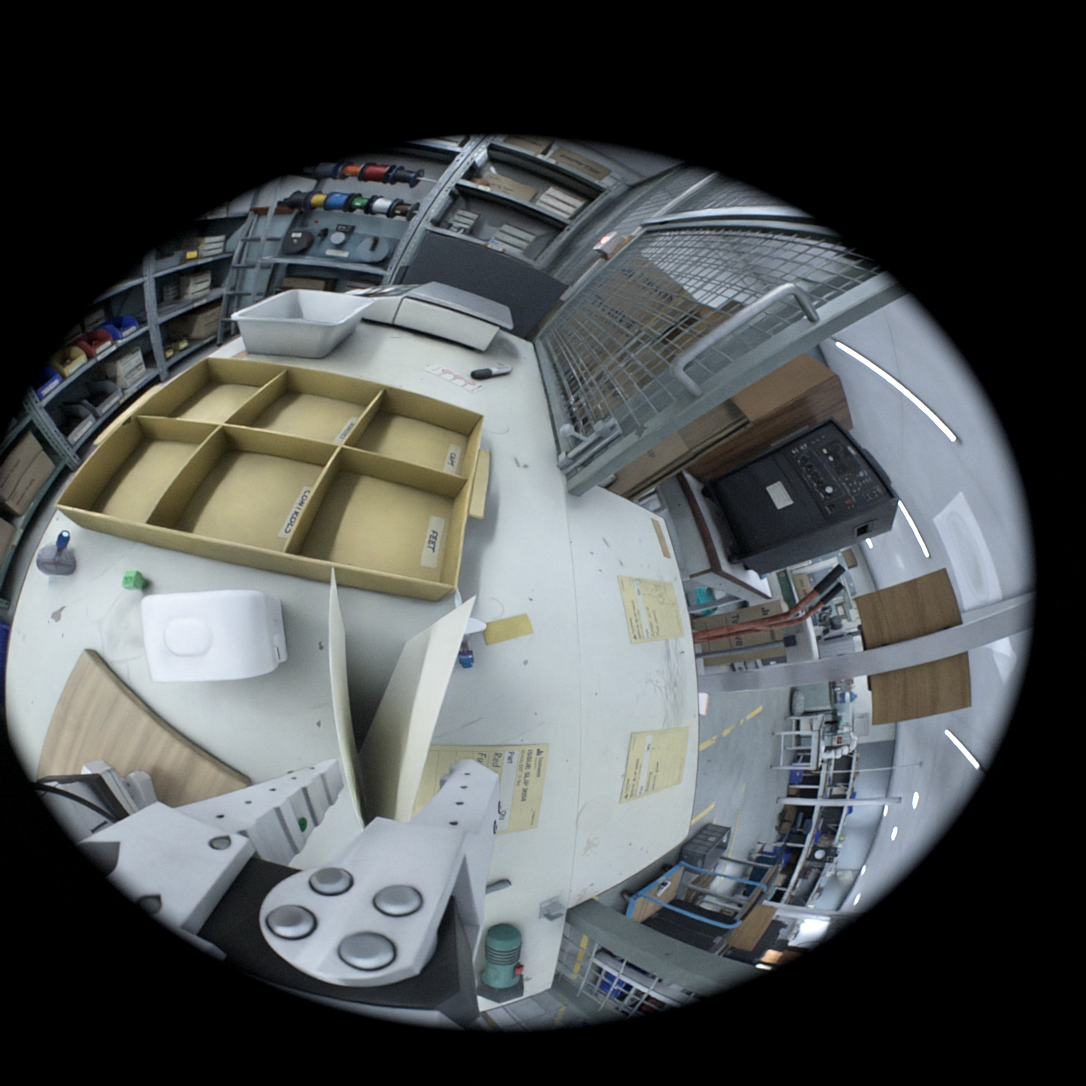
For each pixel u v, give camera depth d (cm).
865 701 264.0
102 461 7.8
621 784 25.0
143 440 11.8
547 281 44.7
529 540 30.7
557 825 19.9
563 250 74.2
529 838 18.2
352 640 19.0
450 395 34.4
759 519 74.8
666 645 36.7
